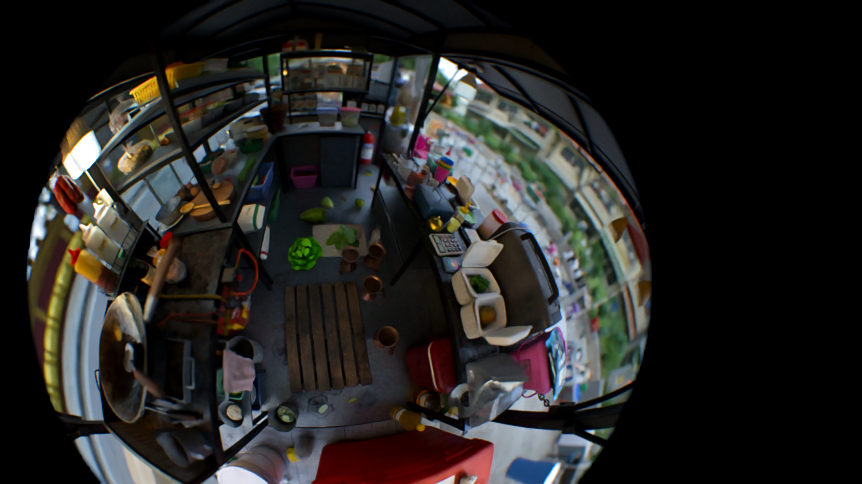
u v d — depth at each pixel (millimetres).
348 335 1001
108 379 158
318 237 1325
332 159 1328
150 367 233
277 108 830
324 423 793
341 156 1305
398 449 539
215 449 265
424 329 1063
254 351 811
